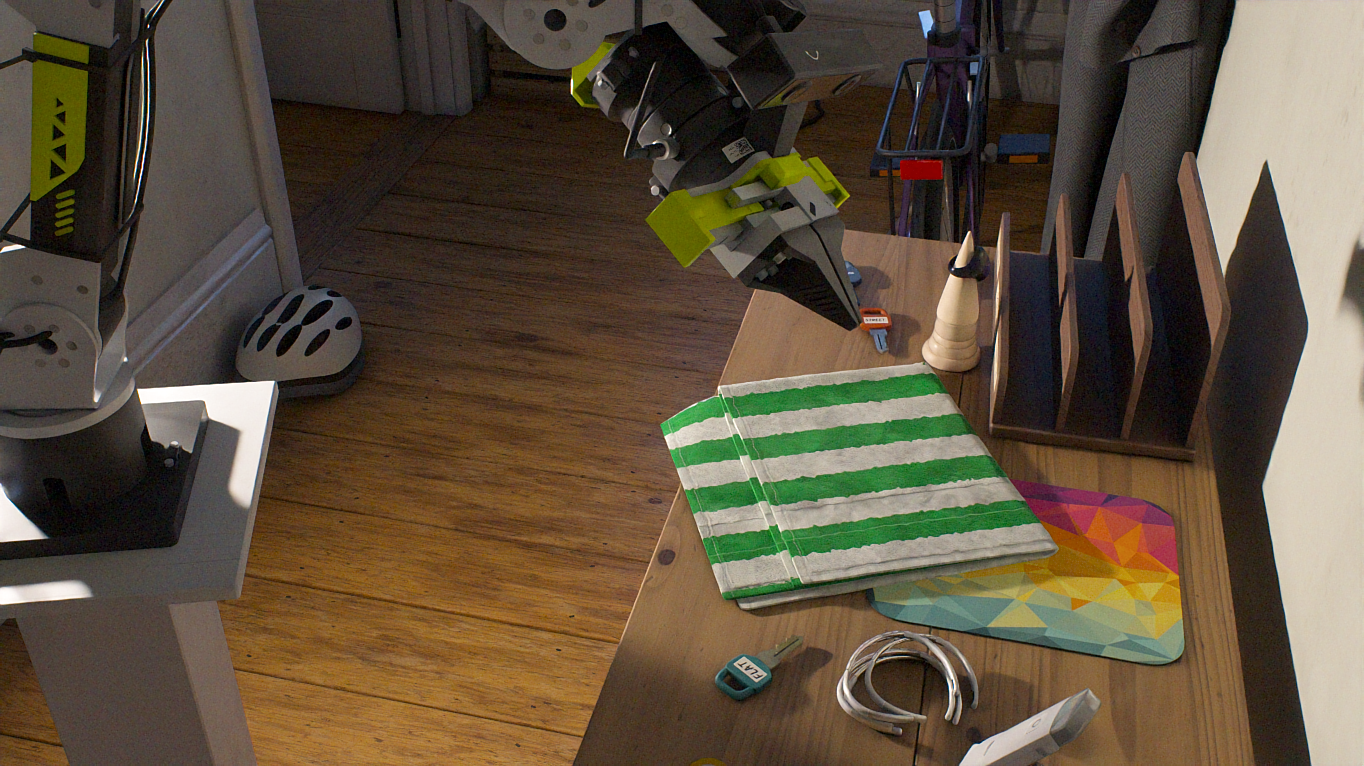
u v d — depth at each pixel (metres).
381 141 3.164
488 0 0.712
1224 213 1.170
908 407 0.942
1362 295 0.741
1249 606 0.886
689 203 0.684
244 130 2.358
